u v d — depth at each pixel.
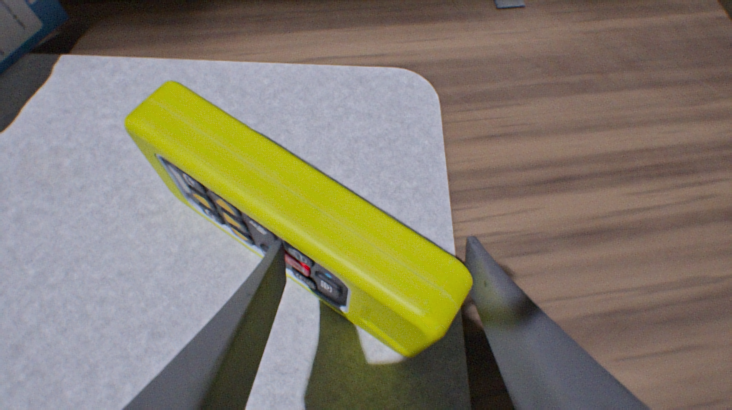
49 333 0.191
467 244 0.159
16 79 0.245
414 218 0.225
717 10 0.312
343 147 0.241
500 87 0.269
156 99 0.164
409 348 0.175
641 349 0.207
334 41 0.276
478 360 0.200
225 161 0.154
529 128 0.257
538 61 0.280
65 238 0.209
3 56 0.240
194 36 0.270
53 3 0.253
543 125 0.259
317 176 0.154
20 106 0.238
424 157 0.241
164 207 0.219
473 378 0.197
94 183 0.222
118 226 0.213
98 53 0.259
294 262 0.173
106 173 0.224
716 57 0.292
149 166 0.228
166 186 0.206
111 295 0.199
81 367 0.186
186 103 0.164
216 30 0.273
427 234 0.222
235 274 0.207
